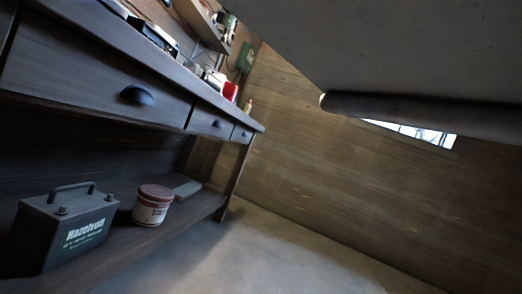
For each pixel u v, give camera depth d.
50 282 0.534
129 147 1.319
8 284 0.493
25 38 0.302
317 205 2.508
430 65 0.280
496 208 2.165
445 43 0.234
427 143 2.303
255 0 0.287
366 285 1.689
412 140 2.333
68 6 0.289
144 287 0.912
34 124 0.825
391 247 2.333
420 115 0.361
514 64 0.226
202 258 1.245
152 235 0.870
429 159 2.302
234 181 1.752
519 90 0.262
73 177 1.052
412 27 0.229
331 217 2.470
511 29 0.189
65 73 0.363
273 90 2.676
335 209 2.467
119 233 0.806
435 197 2.276
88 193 0.695
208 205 1.395
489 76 0.258
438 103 0.349
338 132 2.499
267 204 2.623
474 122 0.311
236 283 1.150
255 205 2.601
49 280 0.538
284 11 0.286
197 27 1.370
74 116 0.950
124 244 0.760
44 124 0.856
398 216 2.335
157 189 0.986
